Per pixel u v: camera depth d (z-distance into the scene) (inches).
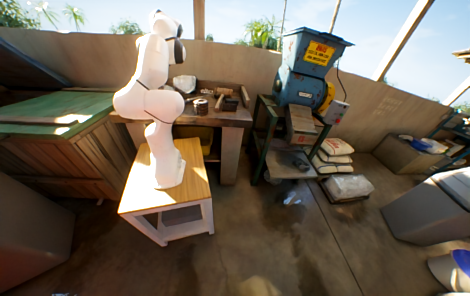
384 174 72.15
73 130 22.19
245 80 50.78
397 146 73.06
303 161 45.33
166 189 21.65
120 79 43.94
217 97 41.04
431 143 63.03
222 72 47.86
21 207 19.95
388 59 48.73
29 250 18.71
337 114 33.21
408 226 37.54
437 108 67.44
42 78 33.75
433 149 62.14
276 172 40.74
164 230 30.62
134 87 15.30
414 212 37.17
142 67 15.63
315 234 40.36
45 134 19.23
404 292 28.59
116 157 34.39
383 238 40.62
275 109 60.68
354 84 54.34
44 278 21.97
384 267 33.32
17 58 26.66
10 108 23.83
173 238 30.03
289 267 32.36
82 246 27.84
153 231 25.19
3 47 23.66
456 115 73.14
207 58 43.98
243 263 32.14
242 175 57.24
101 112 28.39
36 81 34.62
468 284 25.73
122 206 17.86
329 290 28.65
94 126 26.74
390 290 28.90
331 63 31.69
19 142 20.07
